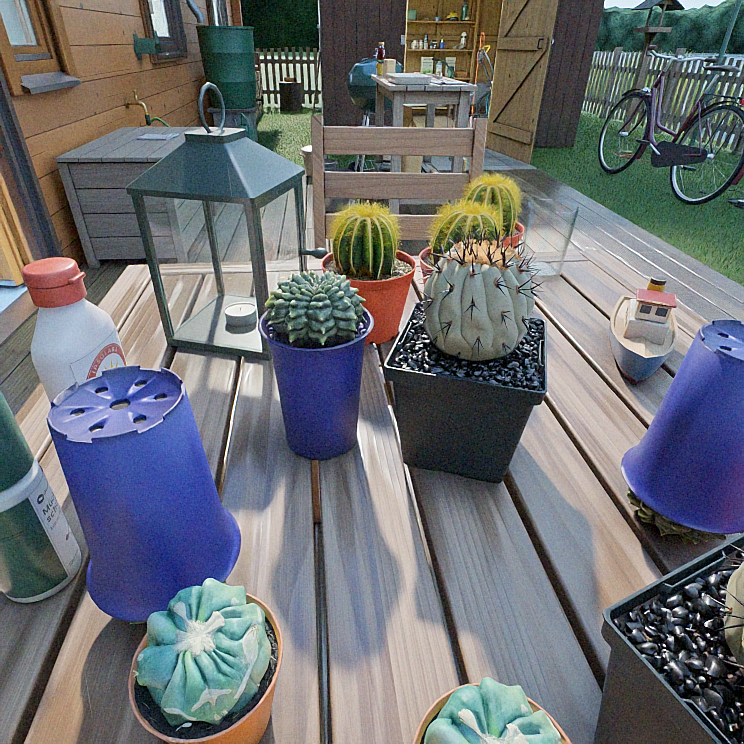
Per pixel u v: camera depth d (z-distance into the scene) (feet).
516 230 2.343
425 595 1.075
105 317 1.268
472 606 1.055
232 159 1.584
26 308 7.467
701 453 1.038
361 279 1.837
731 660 0.640
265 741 0.848
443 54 26.828
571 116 18.969
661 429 1.114
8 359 6.343
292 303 1.166
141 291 2.360
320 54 20.195
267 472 1.376
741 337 1.037
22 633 0.998
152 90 13.374
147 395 0.847
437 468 1.375
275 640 0.814
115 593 0.899
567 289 2.421
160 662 0.707
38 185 7.527
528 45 15.663
